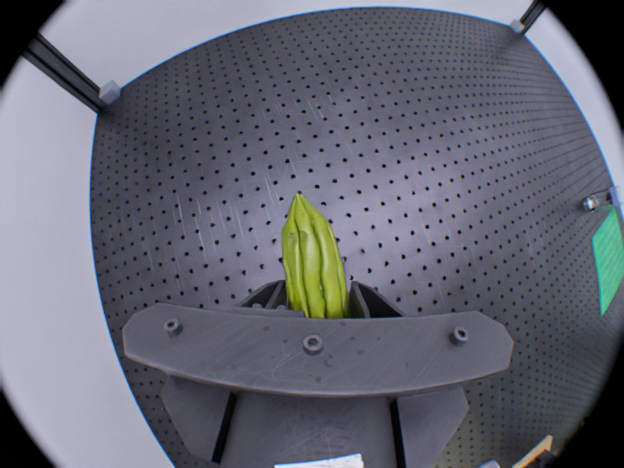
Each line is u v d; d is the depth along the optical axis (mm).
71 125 255
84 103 284
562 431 178
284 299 122
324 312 107
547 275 244
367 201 275
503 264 254
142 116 316
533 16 240
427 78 300
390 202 274
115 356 258
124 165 304
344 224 273
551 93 294
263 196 282
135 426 218
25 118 145
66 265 222
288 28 329
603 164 260
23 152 151
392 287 260
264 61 317
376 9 335
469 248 260
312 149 287
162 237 282
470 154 278
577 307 227
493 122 284
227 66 320
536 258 250
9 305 110
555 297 237
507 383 226
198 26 293
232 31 338
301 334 50
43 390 112
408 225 269
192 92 315
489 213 265
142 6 194
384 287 260
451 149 280
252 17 318
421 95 295
